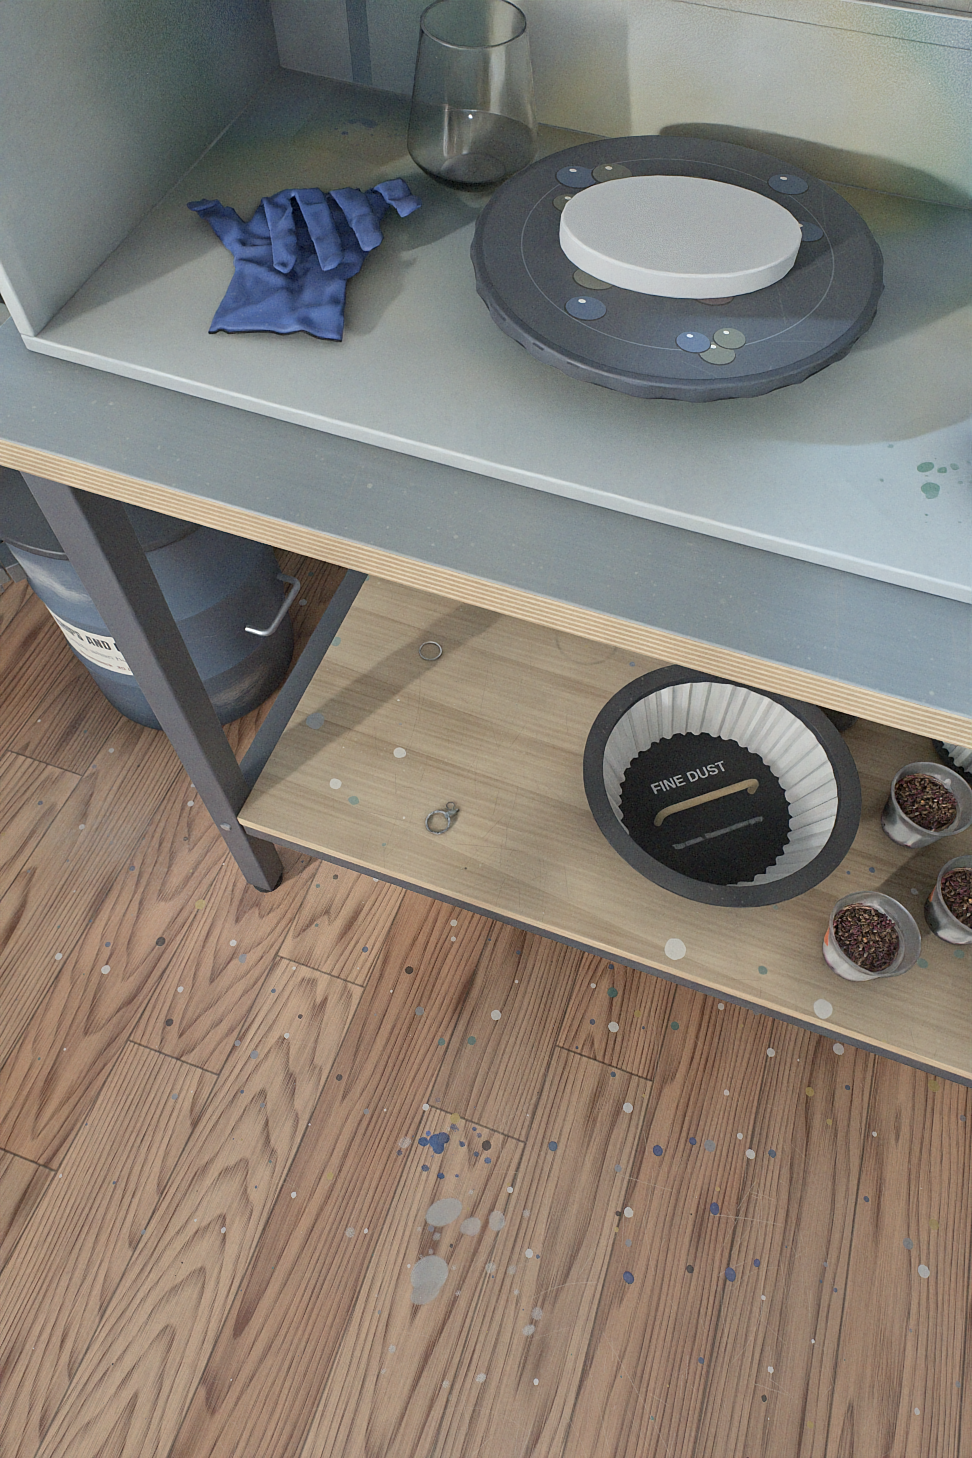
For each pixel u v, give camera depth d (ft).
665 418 1.901
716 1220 3.733
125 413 1.942
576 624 1.752
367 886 4.410
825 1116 3.932
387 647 4.061
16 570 3.931
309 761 3.774
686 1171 3.818
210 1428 3.388
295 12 2.431
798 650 1.664
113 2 1.938
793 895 3.206
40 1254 3.649
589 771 3.437
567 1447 3.373
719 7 2.116
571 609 1.721
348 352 1.989
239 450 1.894
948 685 1.630
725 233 1.927
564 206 2.057
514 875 3.539
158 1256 3.648
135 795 4.634
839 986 3.346
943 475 1.828
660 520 1.803
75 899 4.362
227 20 2.290
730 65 2.196
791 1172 3.824
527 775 3.755
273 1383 3.453
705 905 3.490
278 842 3.763
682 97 2.280
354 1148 3.844
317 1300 3.581
